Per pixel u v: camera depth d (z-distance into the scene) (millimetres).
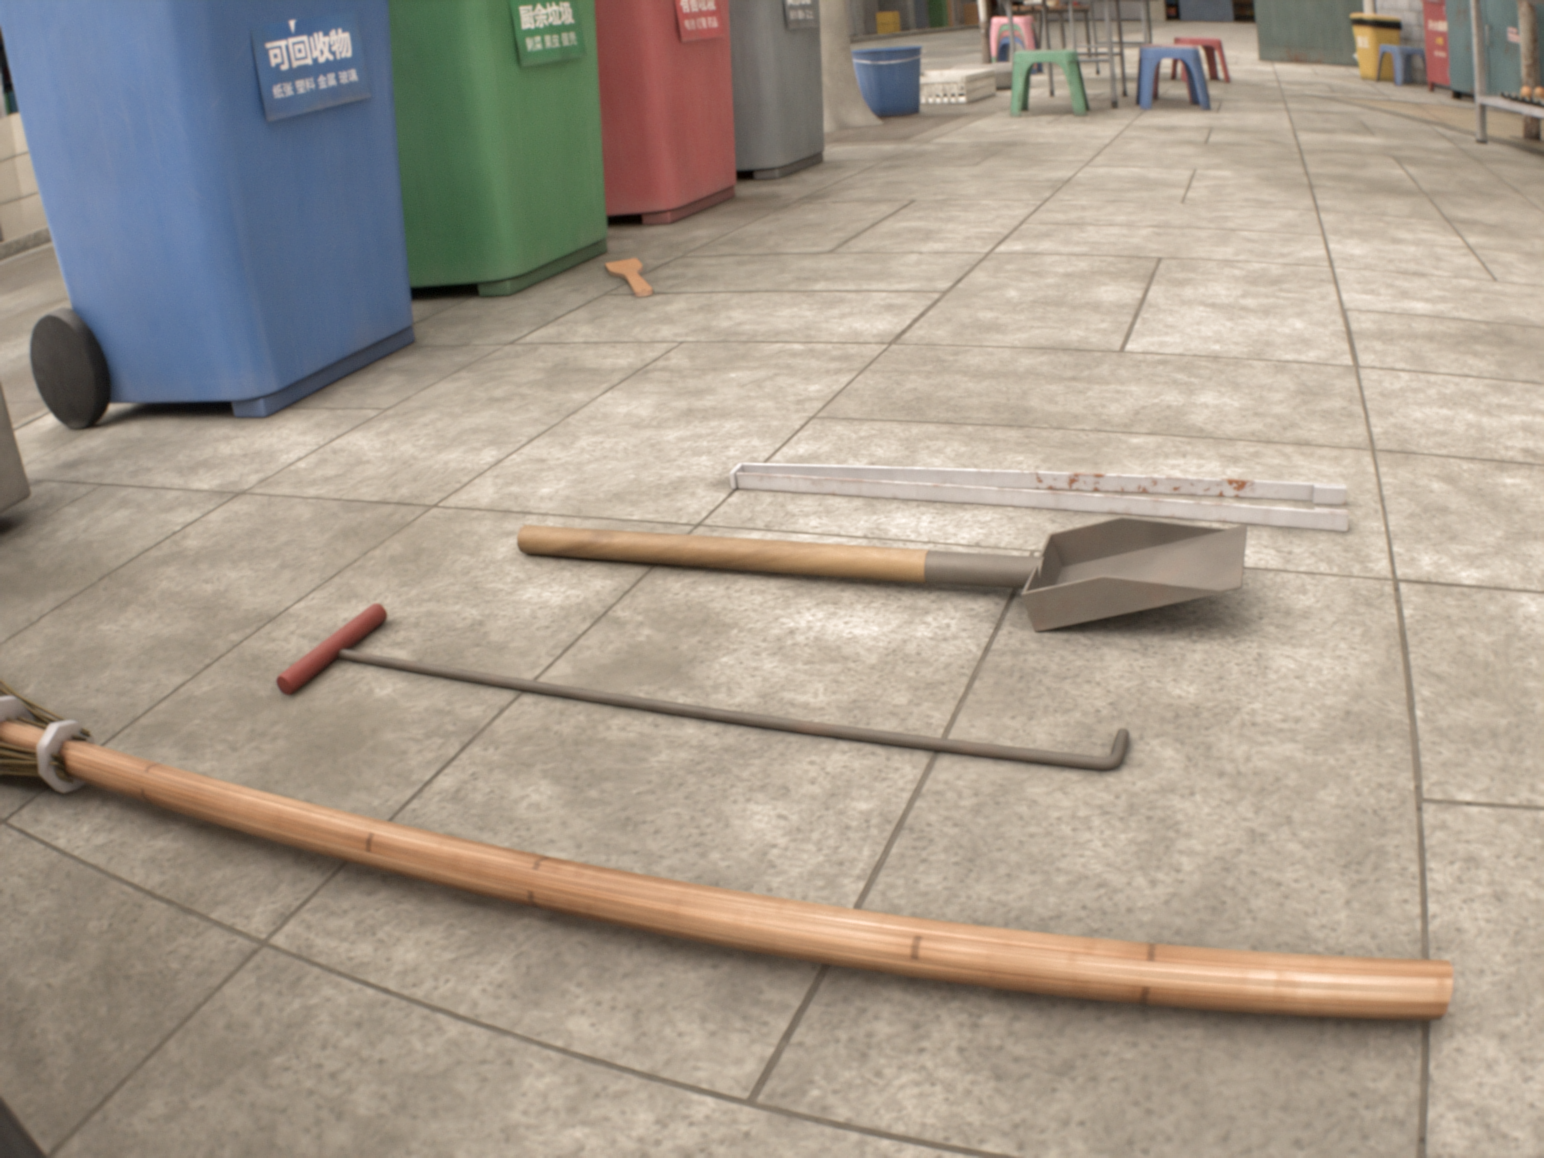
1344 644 748
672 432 1287
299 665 860
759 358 1510
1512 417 1084
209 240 1437
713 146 2677
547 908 594
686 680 817
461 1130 477
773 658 831
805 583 929
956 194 2577
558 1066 511
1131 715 714
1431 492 944
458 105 1903
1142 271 1765
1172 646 779
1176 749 675
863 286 1818
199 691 872
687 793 699
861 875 614
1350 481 984
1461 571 811
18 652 973
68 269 1584
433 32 1850
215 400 1574
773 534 1018
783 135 3038
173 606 1027
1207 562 795
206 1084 502
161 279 1506
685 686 810
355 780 743
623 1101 488
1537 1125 375
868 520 1022
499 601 960
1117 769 667
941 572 874
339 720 814
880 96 4543
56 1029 533
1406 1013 438
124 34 1326
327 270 1614
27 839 700
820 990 542
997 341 1474
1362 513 924
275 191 1489
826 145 3753
